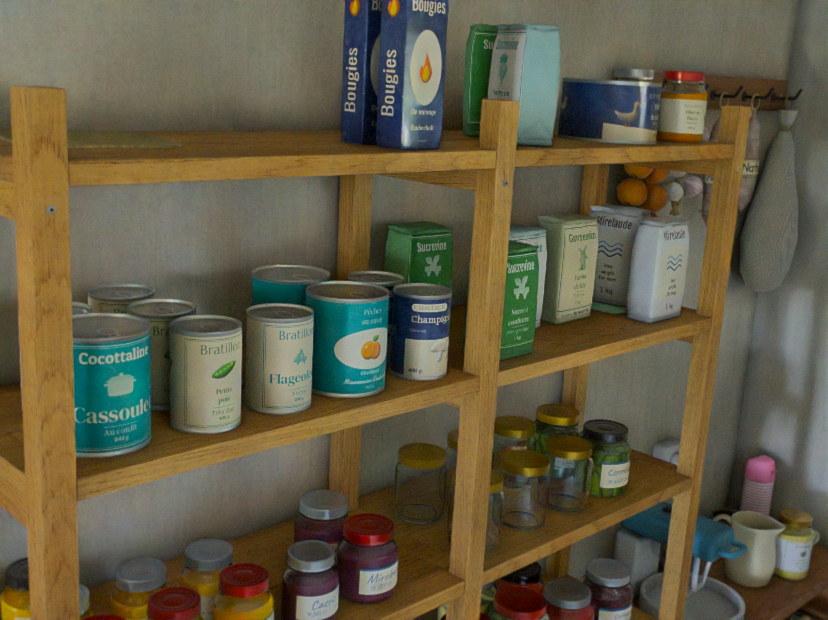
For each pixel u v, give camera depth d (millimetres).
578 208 1871
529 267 1366
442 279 1491
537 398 1905
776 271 2266
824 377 2363
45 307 859
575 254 1570
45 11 1108
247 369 1122
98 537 1294
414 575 1368
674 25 1966
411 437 1677
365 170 1083
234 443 1036
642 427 2202
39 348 863
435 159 1154
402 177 1357
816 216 2329
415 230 1454
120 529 1315
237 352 1049
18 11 1088
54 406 884
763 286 2279
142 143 1010
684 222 1641
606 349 1488
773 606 2119
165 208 1263
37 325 858
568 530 1530
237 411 1066
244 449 1046
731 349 2420
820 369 2368
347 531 1281
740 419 2533
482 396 1302
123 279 1243
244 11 1284
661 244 1596
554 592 1686
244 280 1371
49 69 1124
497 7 1607
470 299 1290
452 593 1348
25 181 833
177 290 1300
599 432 1639
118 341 951
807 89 2306
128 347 959
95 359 945
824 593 2388
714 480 2502
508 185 1251
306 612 1212
